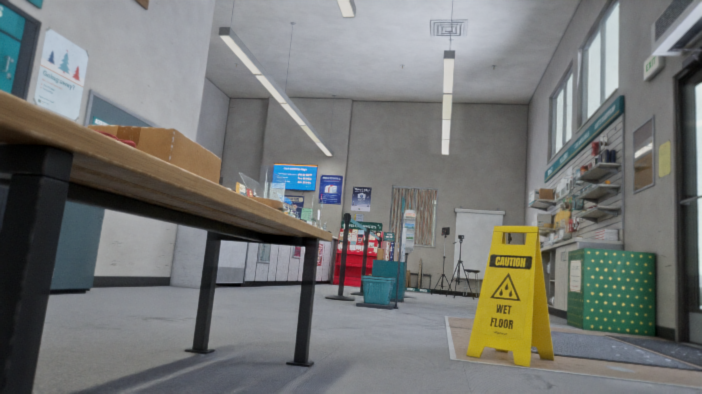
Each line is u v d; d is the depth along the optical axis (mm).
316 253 1671
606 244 5019
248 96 12729
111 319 2307
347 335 2478
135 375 1287
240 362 1574
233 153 12675
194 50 5536
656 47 3896
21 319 501
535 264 2208
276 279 7665
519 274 2131
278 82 11576
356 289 9488
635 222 4727
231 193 946
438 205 11550
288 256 8200
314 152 12149
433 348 2281
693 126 3887
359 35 8941
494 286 2173
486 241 11153
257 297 4724
